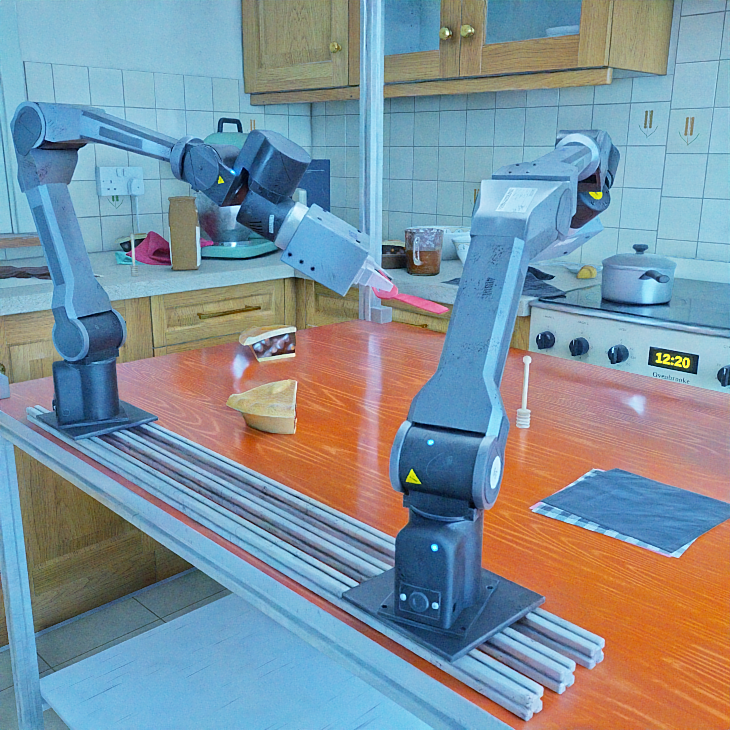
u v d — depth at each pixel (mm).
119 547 2122
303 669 1580
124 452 1094
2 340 1801
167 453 1036
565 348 1732
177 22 2583
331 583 727
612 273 1719
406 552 641
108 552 2101
